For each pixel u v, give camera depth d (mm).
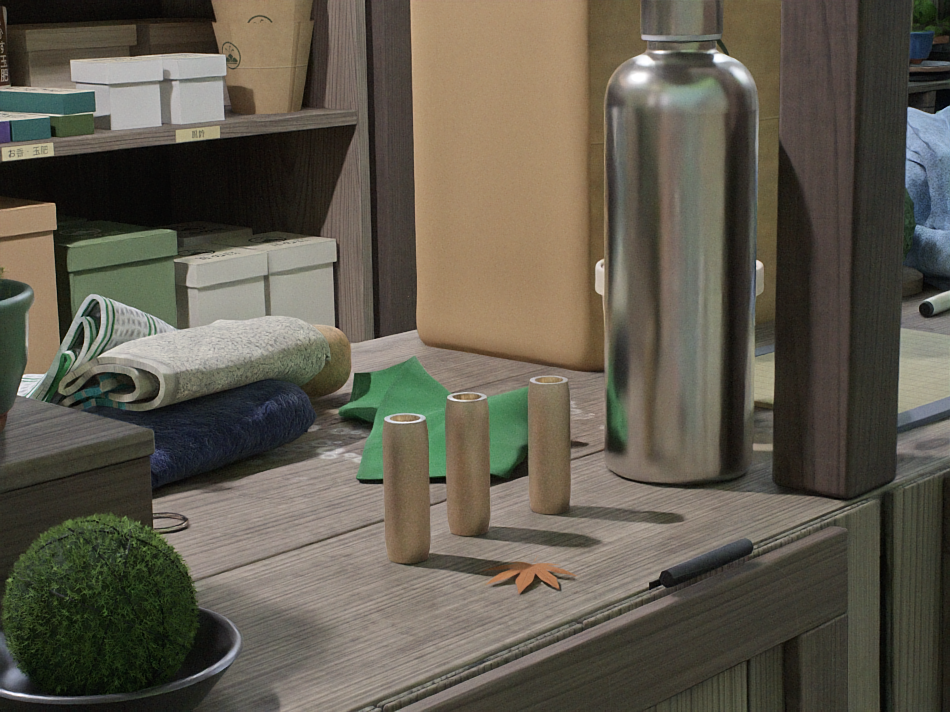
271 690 757
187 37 2789
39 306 2422
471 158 1347
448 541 944
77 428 833
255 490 1038
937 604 1061
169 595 723
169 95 2570
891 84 972
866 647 1007
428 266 1389
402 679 767
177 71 2545
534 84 1298
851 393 985
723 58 1006
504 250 1341
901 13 970
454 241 1371
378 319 2858
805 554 932
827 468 1002
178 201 3073
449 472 948
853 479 997
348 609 849
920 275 1592
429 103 1361
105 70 2474
